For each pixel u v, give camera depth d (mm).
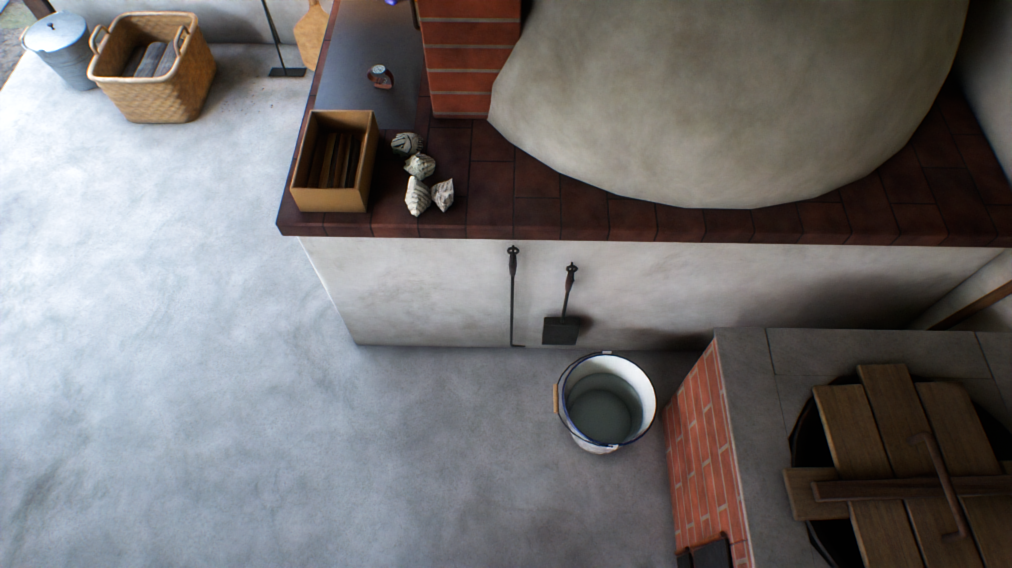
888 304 1838
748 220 1512
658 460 1997
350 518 1913
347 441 2037
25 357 2200
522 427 2056
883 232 1492
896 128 1478
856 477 1302
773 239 1522
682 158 1417
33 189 2595
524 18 1433
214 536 1889
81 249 2437
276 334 2239
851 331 1509
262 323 2263
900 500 1277
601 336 2091
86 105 2849
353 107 1720
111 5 2875
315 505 1934
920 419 1365
